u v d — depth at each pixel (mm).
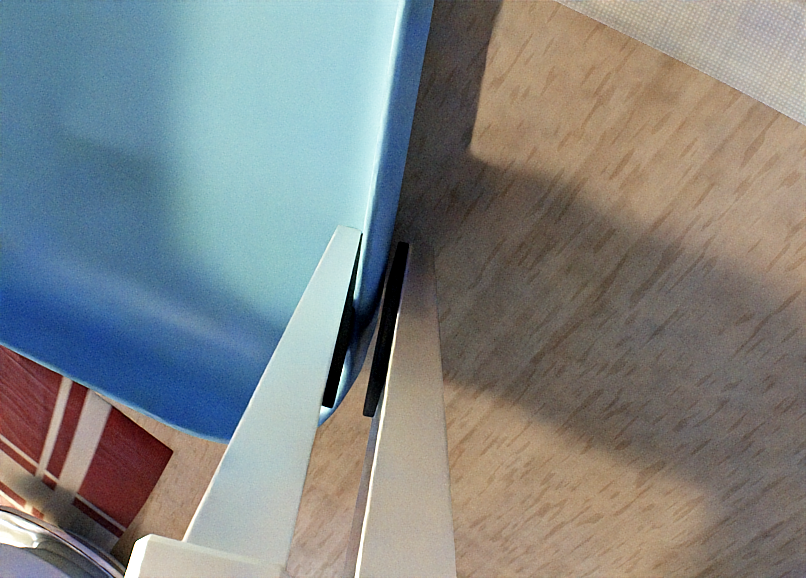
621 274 162
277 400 134
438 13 147
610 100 144
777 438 169
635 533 199
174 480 260
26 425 276
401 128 137
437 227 172
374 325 173
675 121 142
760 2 125
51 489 295
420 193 169
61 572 277
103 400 249
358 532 128
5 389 269
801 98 131
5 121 198
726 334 161
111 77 178
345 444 219
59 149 196
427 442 134
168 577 106
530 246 166
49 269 220
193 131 178
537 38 143
